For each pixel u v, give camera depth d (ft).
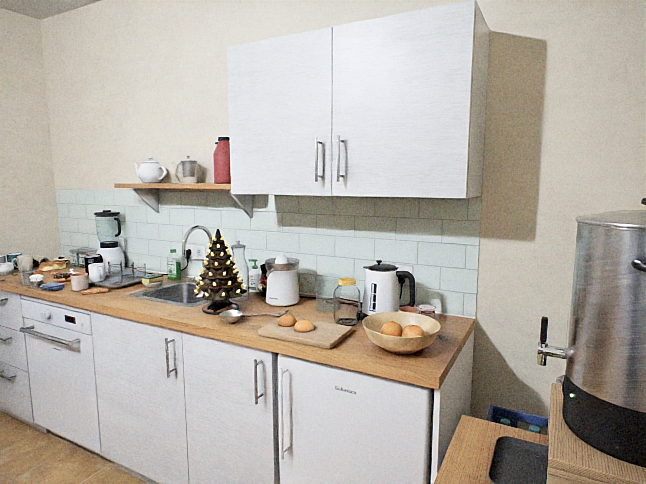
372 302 5.531
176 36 7.730
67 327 7.019
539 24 5.050
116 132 8.814
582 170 5.025
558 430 2.644
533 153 5.245
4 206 9.184
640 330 2.229
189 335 5.695
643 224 2.172
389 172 5.025
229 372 5.430
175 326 5.704
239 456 5.529
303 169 5.572
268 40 5.584
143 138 8.458
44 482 6.888
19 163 9.384
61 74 9.438
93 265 7.933
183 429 5.985
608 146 4.877
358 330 5.316
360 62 5.028
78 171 9.575
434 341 4.951
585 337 2.476
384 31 4.849
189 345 5.718
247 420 5.385
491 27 5.294
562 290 5.279
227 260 6.011
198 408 5.786
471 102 4.565
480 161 5.322
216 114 7.514
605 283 2.340
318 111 5.367
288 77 5.510
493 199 5.527
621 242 2.255
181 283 7.742
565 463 2.349
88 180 9.445
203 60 7.504
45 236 9.964
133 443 6.577
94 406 6.952
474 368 5.912
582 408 2.514
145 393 6.288
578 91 4.948
